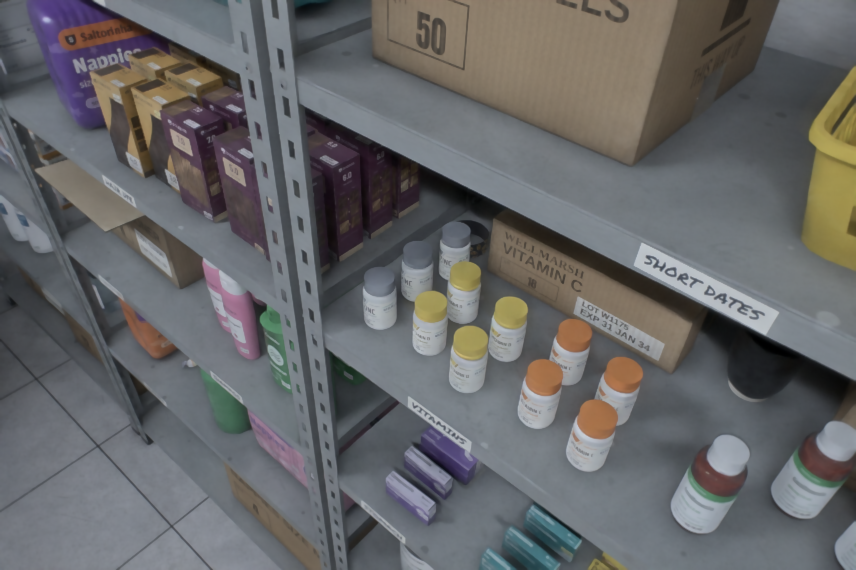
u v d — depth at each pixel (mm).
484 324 916
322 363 943
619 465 758
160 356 1775
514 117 604
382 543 1434
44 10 1121
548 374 752
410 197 1084
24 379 2310
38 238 2060
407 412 1247
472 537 1070
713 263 460
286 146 724
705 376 860
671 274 477
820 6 705
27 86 1385
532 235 905
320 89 640
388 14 643
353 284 1004
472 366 792
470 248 1007
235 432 1622
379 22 656
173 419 2087
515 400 821
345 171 915
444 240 942
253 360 1329
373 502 1109
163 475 2054
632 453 770
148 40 1218
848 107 640
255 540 1809
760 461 768
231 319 1261
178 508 1975
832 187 429
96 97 1219
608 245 502
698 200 516
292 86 662
